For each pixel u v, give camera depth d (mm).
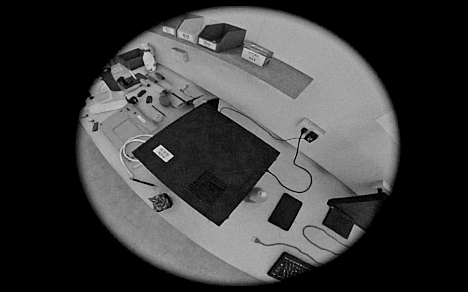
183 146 479
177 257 968
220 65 652
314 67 412
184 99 805
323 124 569
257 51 368
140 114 668
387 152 440
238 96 763
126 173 545
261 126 818
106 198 1057
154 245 976
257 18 371
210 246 481
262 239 531
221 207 410
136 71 858
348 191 728
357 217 479
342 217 620
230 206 416
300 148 782
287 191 659
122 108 662
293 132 723
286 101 602
